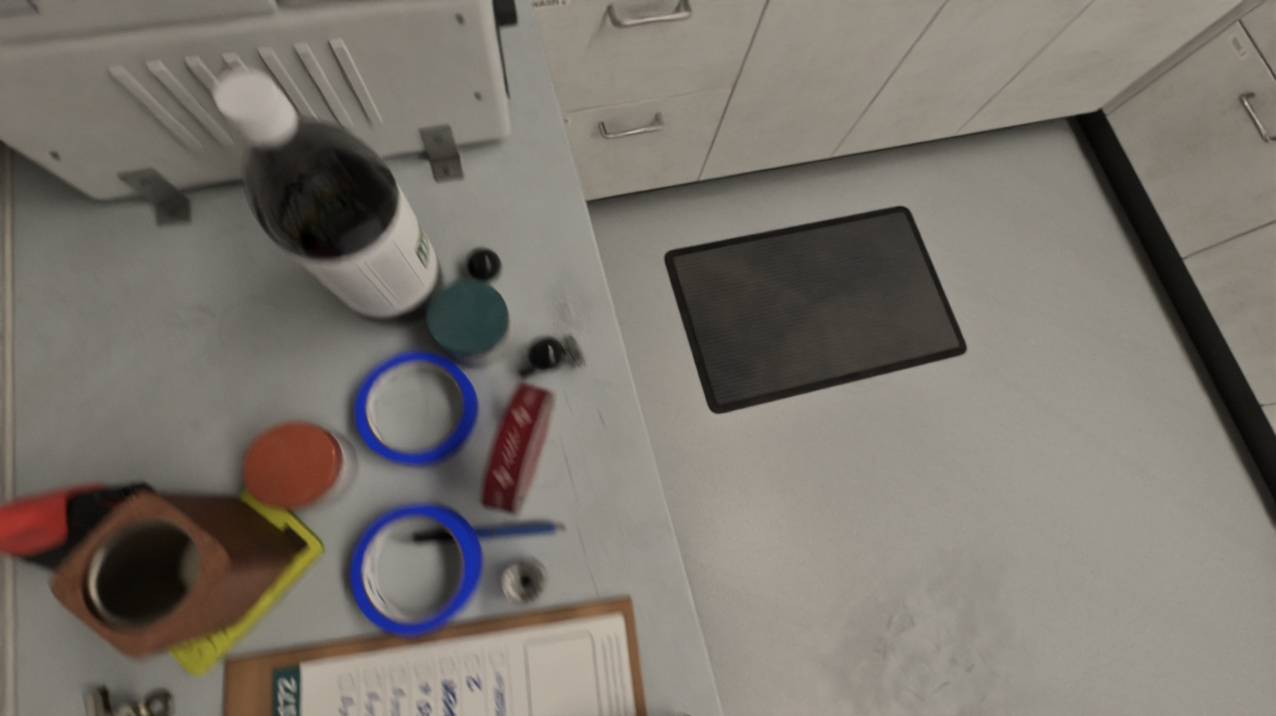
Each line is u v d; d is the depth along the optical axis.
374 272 0.368
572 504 0.456
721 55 1.023
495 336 0.435
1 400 0.430
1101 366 1.555
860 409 1.455
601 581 0.443
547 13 0.844
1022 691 1.313
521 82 0.555
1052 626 1.358
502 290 0.497
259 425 0.449
